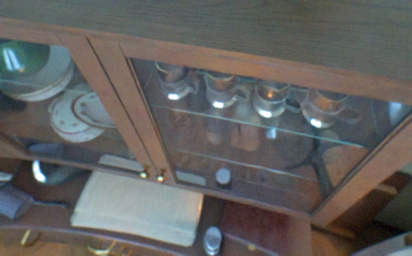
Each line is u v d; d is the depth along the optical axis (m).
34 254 1.962
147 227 1.264
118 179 1.363
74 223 1.293
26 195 1.323
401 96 0.422
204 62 0.462
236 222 1.232
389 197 1.511
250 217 1.243
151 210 1.279
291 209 0.994
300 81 0.446
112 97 0.624
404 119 0.473
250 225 1.226
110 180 1.360
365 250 1.546
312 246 1.931
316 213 0.945
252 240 1.196
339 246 1.939
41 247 1.977
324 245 1.937
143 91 0.592
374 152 0.572
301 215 0.997
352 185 0.707
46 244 1.980
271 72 0.445
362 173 0.645
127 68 0.523
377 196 1.535
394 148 0.535
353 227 1.839
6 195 1.320
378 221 1.952
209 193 1.051
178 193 1.302
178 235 1.233
